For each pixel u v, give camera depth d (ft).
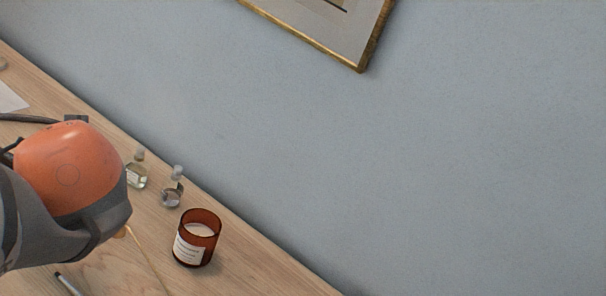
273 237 4.470
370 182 3.828
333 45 3.554
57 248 2.219
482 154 3.355
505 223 3.428
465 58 3.214
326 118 3.835
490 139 3.299
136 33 4.482
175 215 4.240
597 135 2.994
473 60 3.195
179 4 4.157
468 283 3.702
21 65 5.056
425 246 3.776
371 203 3.882
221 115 4.315
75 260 2.414
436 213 3.648
